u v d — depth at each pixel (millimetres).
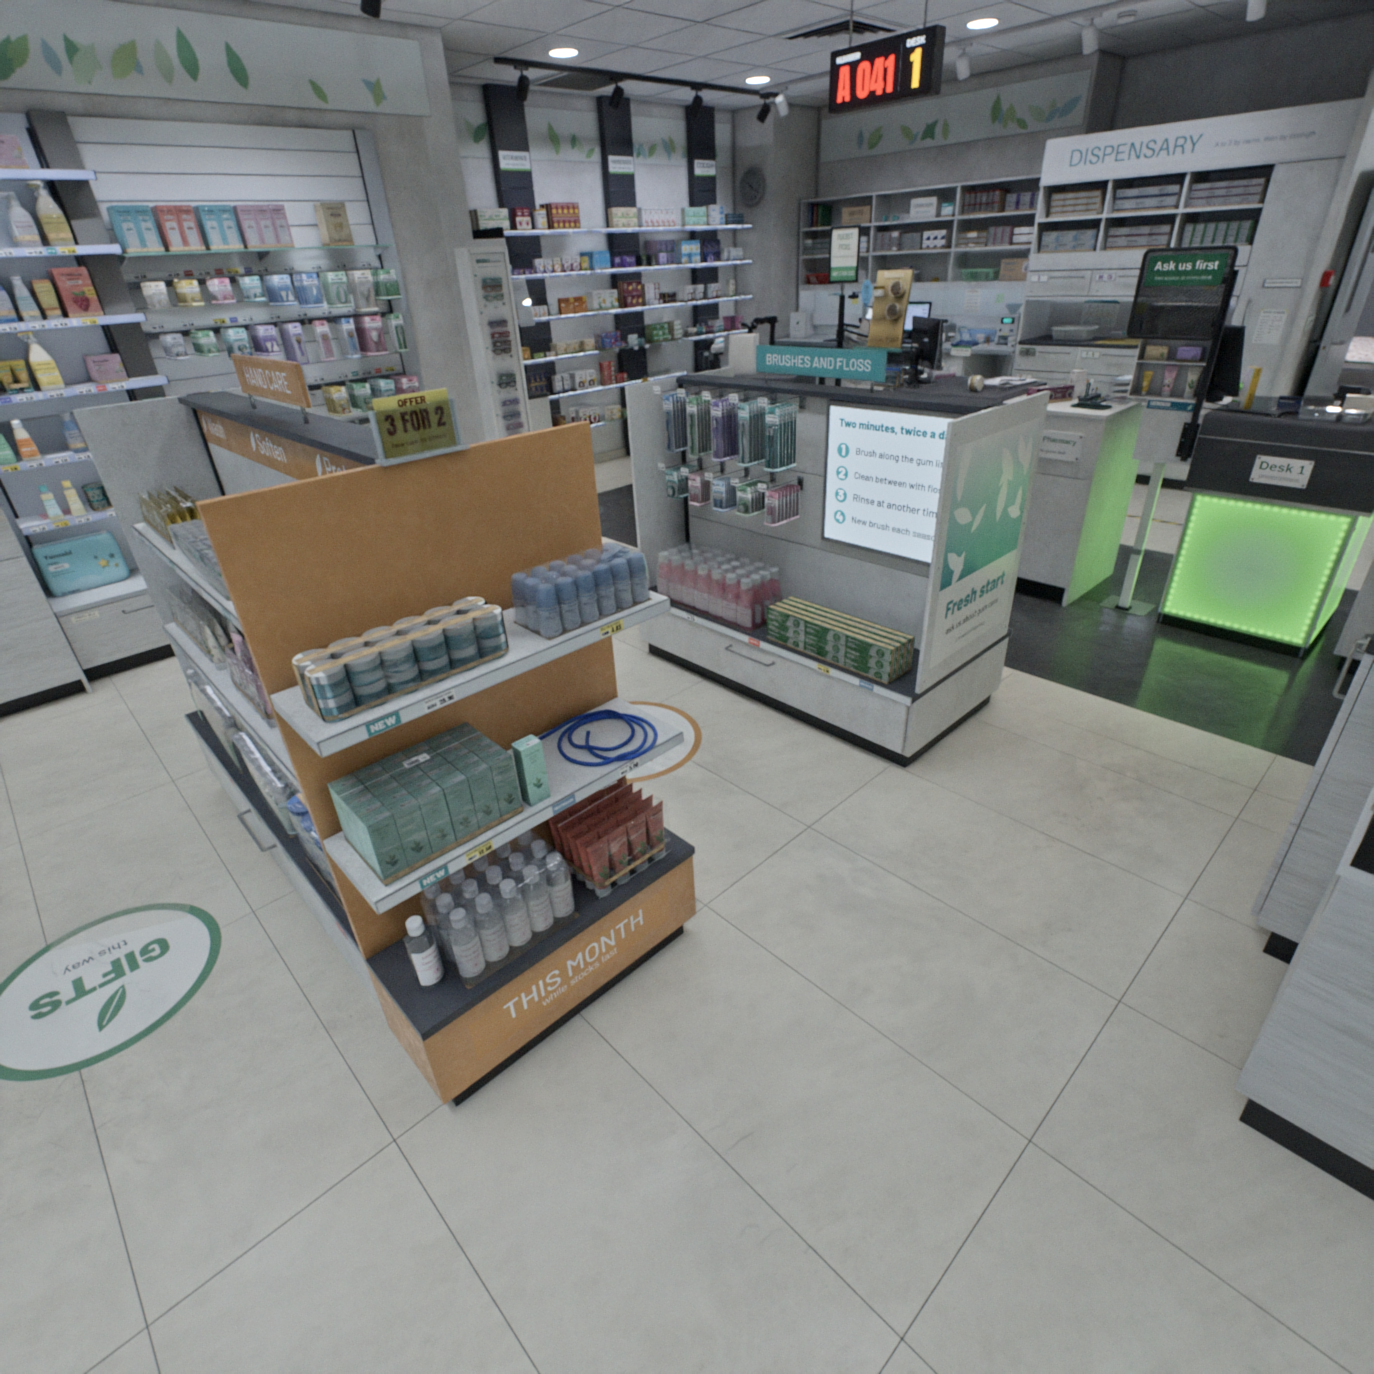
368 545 1442
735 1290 1439
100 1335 1423
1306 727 2949
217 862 2580
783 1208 1559
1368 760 1714
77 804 2912
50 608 3479
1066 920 2178
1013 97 6066
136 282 3666
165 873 2544
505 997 1736
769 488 2962
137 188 3583
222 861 2585
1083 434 3641
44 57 3256
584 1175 1635
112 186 3521
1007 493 2630
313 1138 1734
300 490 1328
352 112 4094
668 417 3244
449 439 1488
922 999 1975
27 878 2556
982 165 6415
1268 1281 1406
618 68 5376
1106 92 5838
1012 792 2694
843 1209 1551
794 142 7174
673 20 4351
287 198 3999
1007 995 1972
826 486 2969
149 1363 1383
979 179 6471
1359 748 1718
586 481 1738
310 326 4270
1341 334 5102
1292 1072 1536
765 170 7162
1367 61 4964
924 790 2729
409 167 4372
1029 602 4089
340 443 1615
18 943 2300
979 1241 1489
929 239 6723
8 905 2447
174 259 3764
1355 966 1378
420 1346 1387
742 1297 1428
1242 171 5077
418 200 4462
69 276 3363
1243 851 2382
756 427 2993
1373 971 1359
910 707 2694
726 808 2697
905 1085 1775
